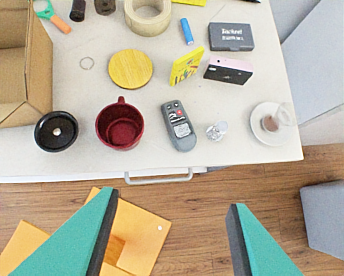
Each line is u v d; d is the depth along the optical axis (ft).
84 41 1.882
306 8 3.073
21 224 1.529
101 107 1.766
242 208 0.259
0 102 1.679
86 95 1.776
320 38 2.757
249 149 1.808
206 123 1.822
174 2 2.063
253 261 0.201
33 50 1.435
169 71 1.895
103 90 1.799
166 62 1.912
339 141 4.801
